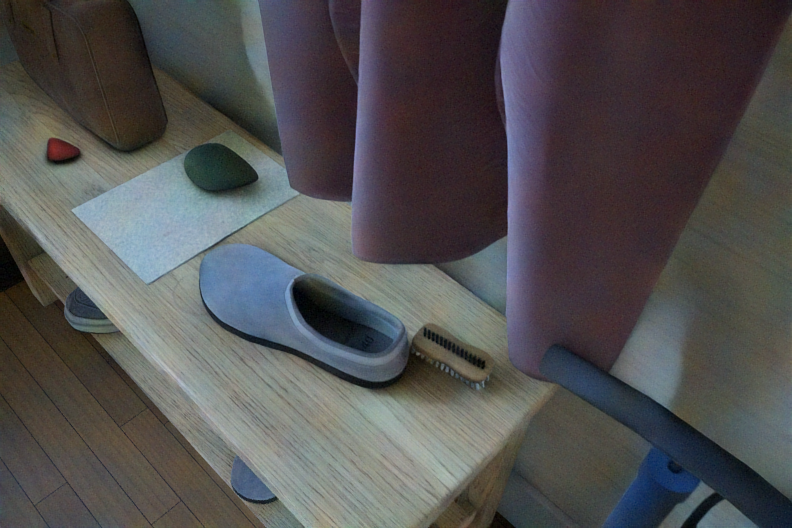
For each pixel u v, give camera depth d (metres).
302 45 0.648
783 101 0.480
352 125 0.727
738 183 0.536
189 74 1.110
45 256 1.278
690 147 0.465
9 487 1.115
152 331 0.771
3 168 0.942
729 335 0.620
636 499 0.583
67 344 1.305
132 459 1.156
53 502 1.101
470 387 0.741
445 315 0.805
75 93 0.927
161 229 0.874
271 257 0.783
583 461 0.894
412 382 0.741
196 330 0.775
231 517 1.098
